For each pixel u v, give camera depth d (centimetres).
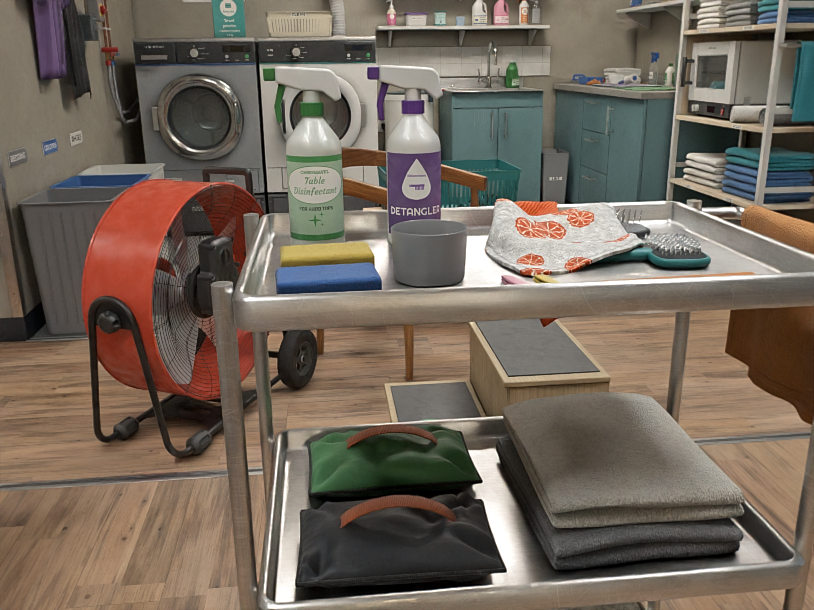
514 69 553.8
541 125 522.0
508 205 100.9
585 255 91.3
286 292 75.7
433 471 105.8
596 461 98.0
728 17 382.4
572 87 529.4
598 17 561.7
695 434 232.1
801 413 102.8
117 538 184.5
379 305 72.4
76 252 312.5
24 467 217.5
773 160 345.7
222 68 473.1
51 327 321.6
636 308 75.5
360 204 507.5
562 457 99.1
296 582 85.6
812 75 320.7
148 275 201.6
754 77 369.9
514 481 108.0
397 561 87.2
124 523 190.5
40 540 184.1
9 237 304.4
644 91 426.1
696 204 112.6
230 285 73.3
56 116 364.9
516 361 157.0
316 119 97.5
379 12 544.1
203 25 533.9
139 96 472.6
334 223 100.1
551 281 81.4
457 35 554.5
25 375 281.7
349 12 541.9
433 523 94.0
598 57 570.2
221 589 166.3
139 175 378.7
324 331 323.9
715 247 100.8
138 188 221.8
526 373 151.0
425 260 83.0
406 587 88.8
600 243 93.5
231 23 477.7
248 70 475.1
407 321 73.3
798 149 382.3
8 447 228.9
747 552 94.4
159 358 206.7
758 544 95.7
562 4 556.2
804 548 89.7
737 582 86.9
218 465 217.4
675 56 508.7
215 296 73.1
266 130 486.9
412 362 270.2
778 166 346.7
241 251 262.5
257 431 237.1
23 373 283.5
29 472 214.8
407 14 531.9
